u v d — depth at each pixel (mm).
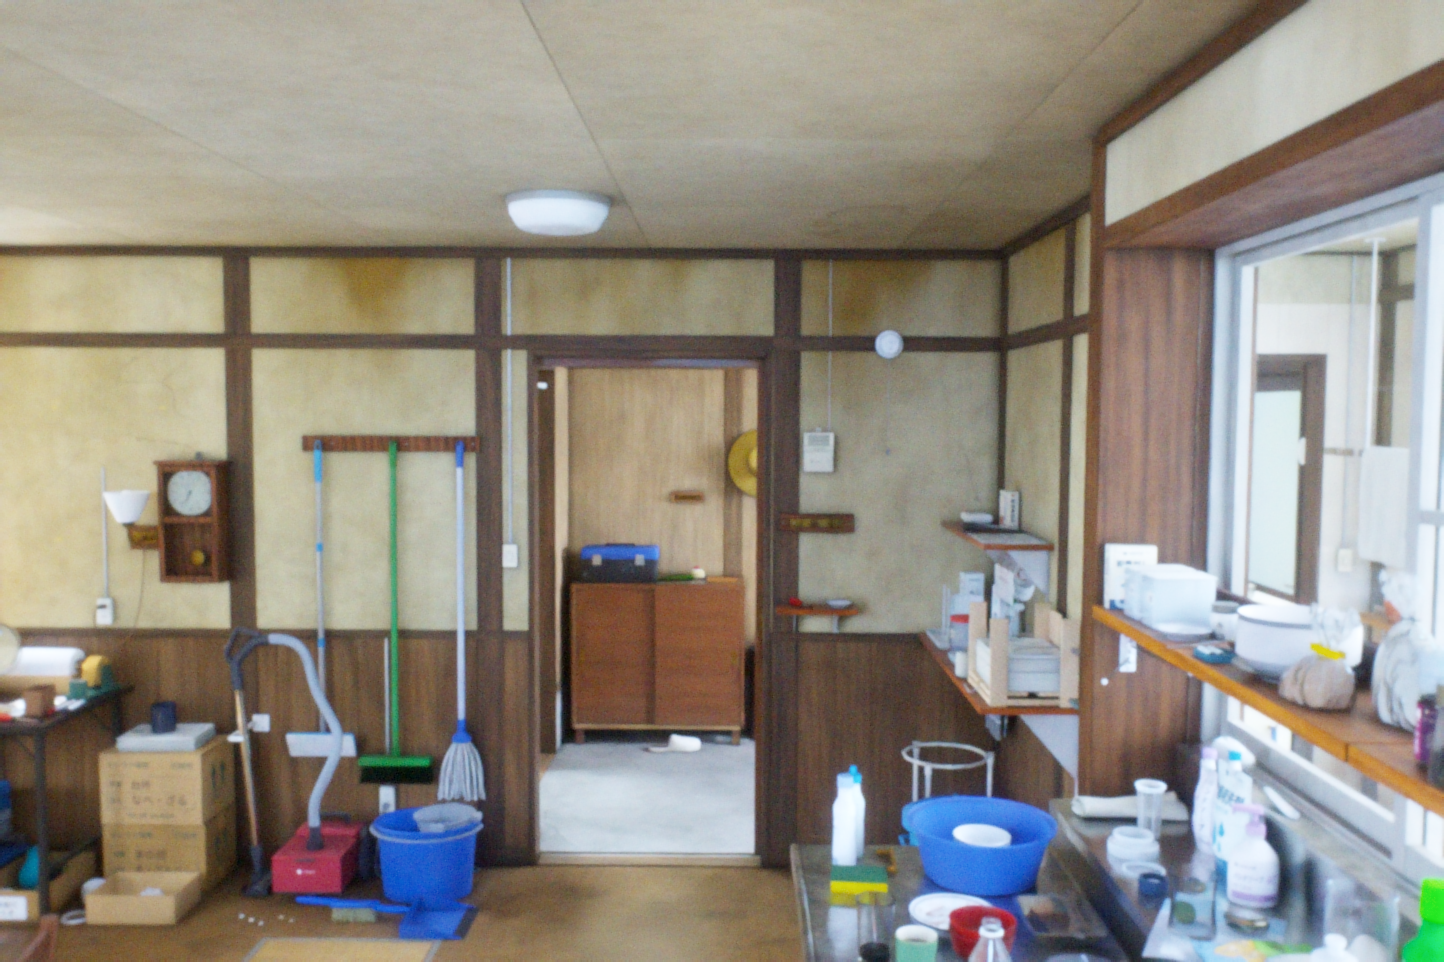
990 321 4727
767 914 4413
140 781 4544
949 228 4152
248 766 4632
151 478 4790
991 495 4770
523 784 4857
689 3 1872
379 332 4747
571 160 3054
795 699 4822
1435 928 1560
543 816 5464
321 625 4767
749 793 5808
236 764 4855
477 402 4756
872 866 2550
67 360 4762
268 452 4780
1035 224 4054
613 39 2056
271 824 4875
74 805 4875
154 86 2372
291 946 4131
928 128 2689
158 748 4571
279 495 4790
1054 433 3938
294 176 3284
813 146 2878
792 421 4752
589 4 1879
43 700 4318
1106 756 2773
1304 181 1906
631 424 6866
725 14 1923
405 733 4847
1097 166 2745
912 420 4754
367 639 4824
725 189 3443
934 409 4751
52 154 3015
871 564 4791
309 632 4817
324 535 4799
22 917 4277
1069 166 3096
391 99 2462
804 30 2002
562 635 6693
